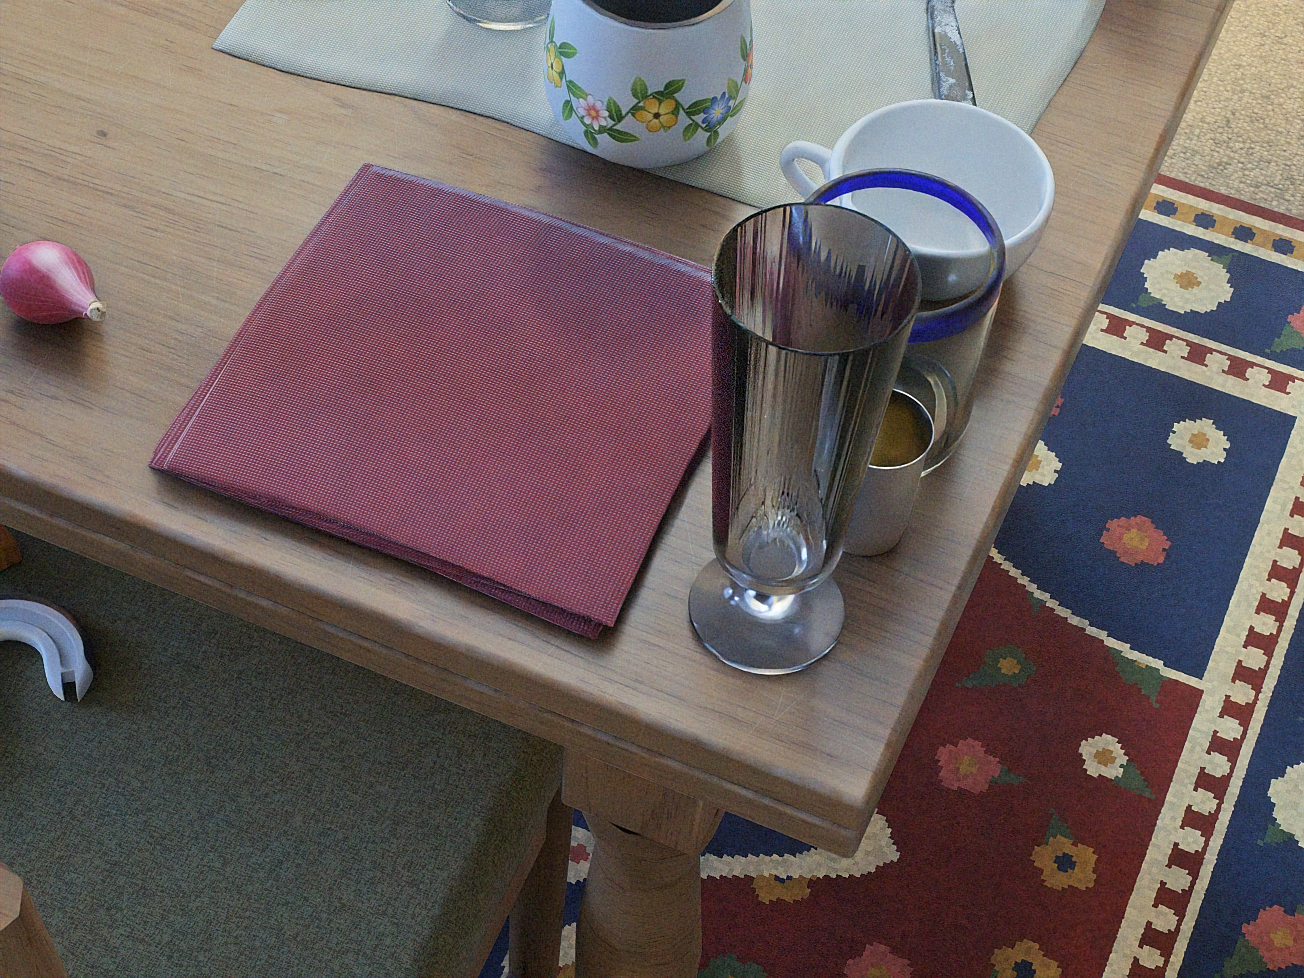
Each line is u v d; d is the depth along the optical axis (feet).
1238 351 7.170
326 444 3.500
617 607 3.359
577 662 3.345
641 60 3.707
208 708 4.381
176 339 3.660
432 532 3.415
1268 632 6.558
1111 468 6.875
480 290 3.696
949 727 6.318
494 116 3.983
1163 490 6.836
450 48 4.076
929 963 5.903
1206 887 6.073
